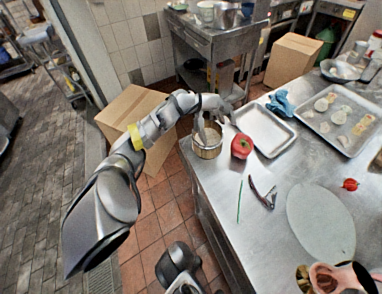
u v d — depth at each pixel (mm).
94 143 1772
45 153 1724
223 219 422
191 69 2190
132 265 1053
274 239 385
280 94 666
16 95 2587
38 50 3161
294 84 793
